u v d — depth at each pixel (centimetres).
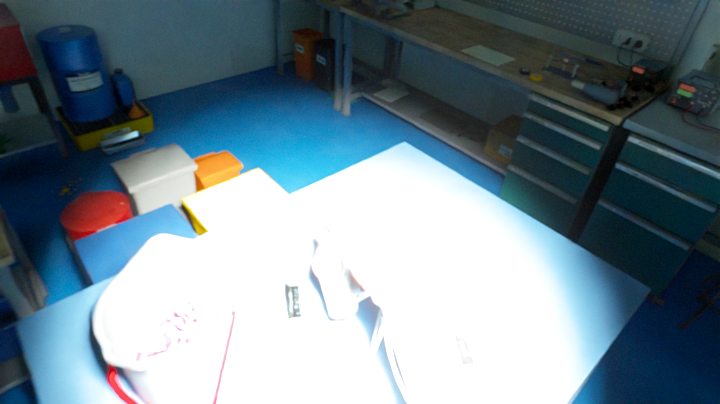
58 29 323.4
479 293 142.0
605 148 236.8
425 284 78.8
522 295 142.3
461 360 121.9
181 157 234.1
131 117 351.4
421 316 79.0
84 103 333.7
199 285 122.6
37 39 308.7
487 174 340.1
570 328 133.2
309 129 379.3
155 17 380.3
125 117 351.7
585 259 156.9
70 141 344.3
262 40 460.6
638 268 244.3
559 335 131.0
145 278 113.7
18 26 269.3
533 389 117.1
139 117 352.5
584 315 137.3
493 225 168.8
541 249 159.7
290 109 406.2
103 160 326.8
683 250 223.1
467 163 350.8
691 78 226.2
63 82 322.3
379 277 75.7
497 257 155.3
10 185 298.1
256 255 149.7
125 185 216.1
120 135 346.9
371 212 170.9
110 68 375.6
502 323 133.2
